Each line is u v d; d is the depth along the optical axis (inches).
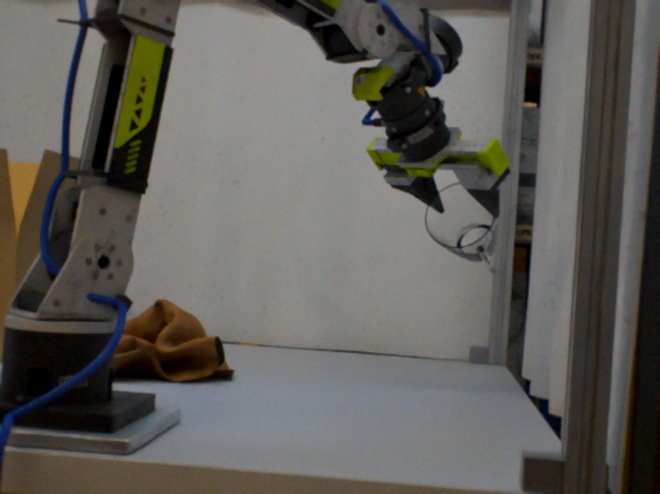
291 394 50.85
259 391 51.16
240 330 76.33
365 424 43.37
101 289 37.21
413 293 74.76
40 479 33.70
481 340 73.86
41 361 35.97
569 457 32.32
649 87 33.18
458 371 66.43
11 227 55.58
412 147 46.70
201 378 54.62
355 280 75.61
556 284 50.47
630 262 33.72
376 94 44.78
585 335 32.31
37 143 77.41
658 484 82.70
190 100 75.95
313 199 75.15
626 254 36.79
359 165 75.51
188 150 75.90
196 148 75.75
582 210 32.38
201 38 75.87
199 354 53.37
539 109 78.85
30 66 77.42
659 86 60.41
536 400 164.72
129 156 37.66
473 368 68.91
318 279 75.17
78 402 36.31
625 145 32.27
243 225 76.25
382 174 75.26
